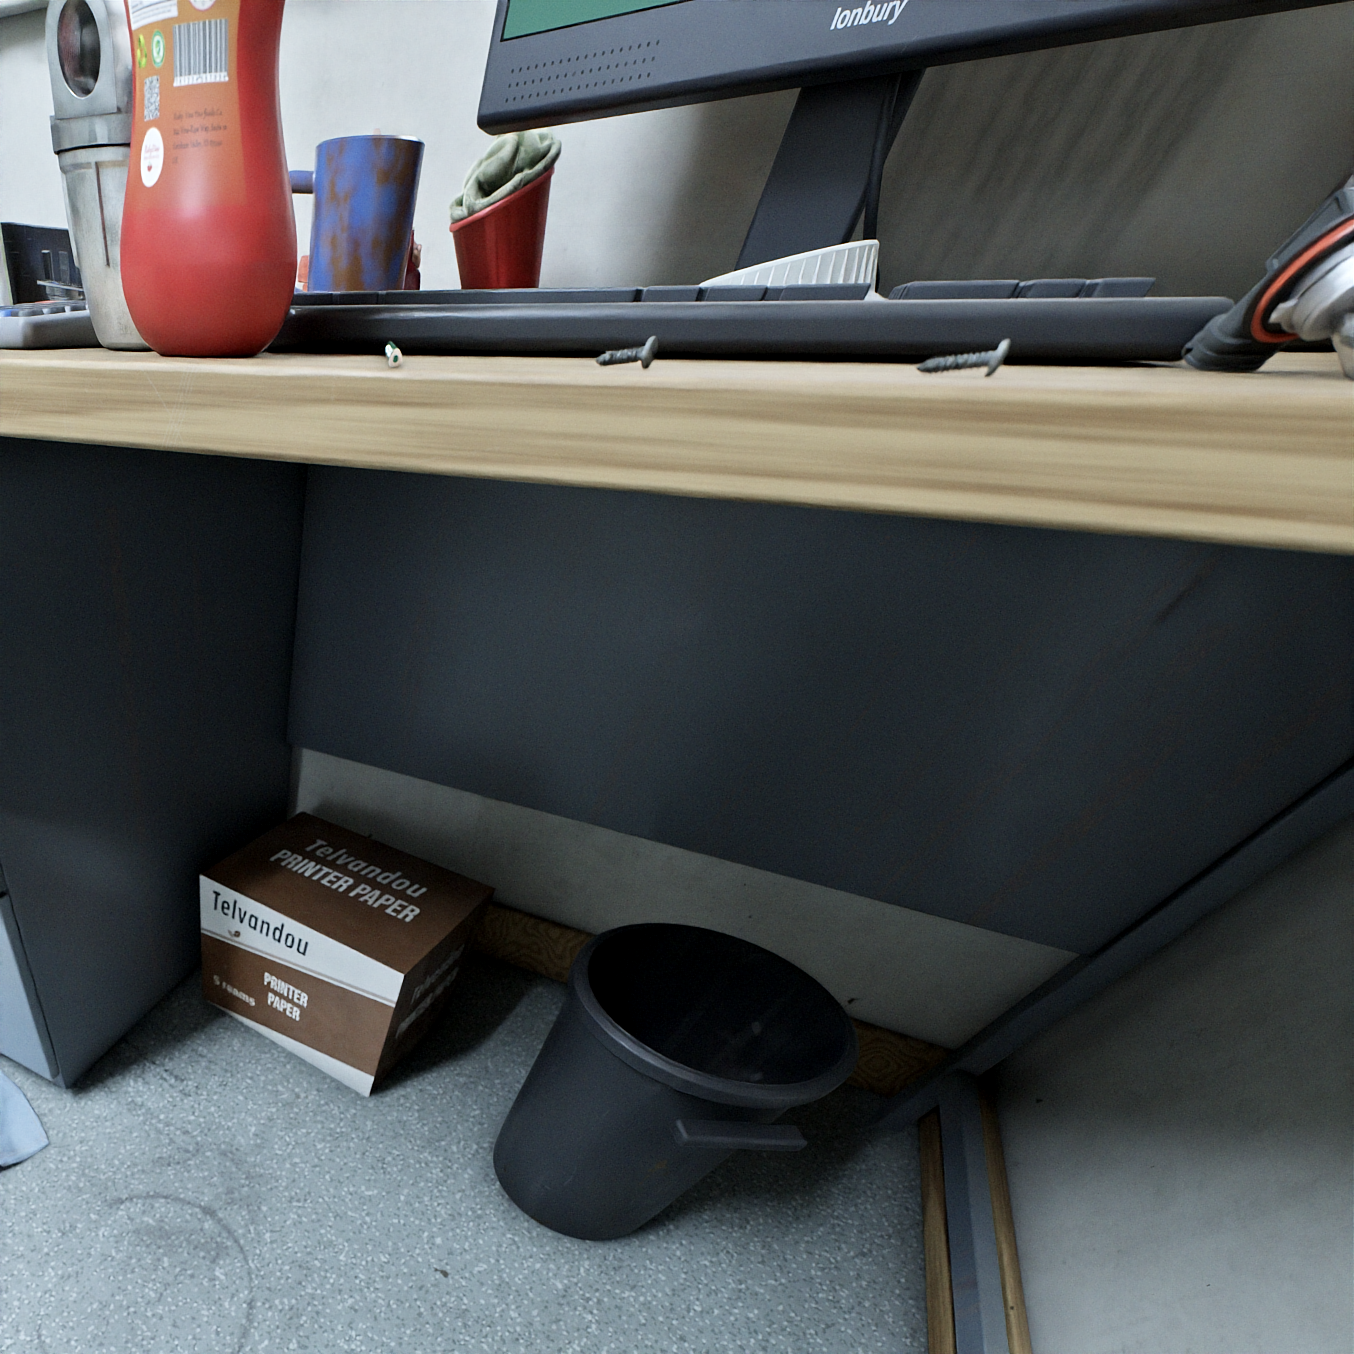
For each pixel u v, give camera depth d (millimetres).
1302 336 196
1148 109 463
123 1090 979
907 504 200
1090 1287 612
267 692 951
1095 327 229
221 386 276
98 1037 968
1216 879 617
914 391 187
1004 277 530
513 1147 817
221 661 829
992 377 201
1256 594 519
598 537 705
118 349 365
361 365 259
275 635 905
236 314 289
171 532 668
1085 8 356
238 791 1003
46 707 630
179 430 295
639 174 592
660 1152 651
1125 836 637
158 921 970
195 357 312
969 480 192
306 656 955
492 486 725
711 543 662
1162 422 170
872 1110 950
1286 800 573
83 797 726
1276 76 436
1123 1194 625
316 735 1025
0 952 755
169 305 294
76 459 547
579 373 221
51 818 699
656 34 437
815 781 736
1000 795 665
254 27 240
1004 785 659
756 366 245
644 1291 776
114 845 807
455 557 784
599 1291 776
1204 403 166
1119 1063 696
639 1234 824
